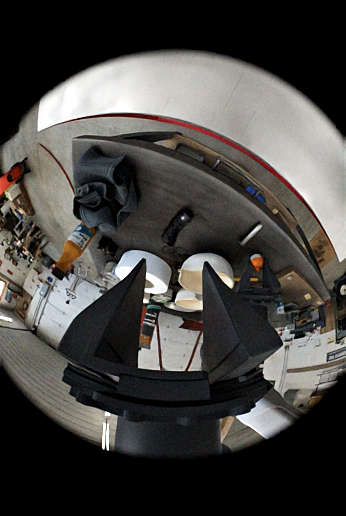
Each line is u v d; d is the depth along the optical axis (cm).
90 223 17.1
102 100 5.8
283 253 21.5
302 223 85.5
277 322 25.5
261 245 21.8
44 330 273.9
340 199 6.7
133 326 7.2
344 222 8.4
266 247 21.8
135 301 7.7
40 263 393.9
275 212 66.5
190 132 60.6
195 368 432.7
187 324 351.6
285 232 18.0
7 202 108.2
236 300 6.1
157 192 18.5
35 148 51.2
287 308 38.6
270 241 20.4
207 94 5.5
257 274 29.6
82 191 14.6
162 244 28.5
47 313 316.2
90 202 16.3
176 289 48.0
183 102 7.0
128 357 5.9
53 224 184.6
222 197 16.8
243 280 20.7
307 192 10.3
